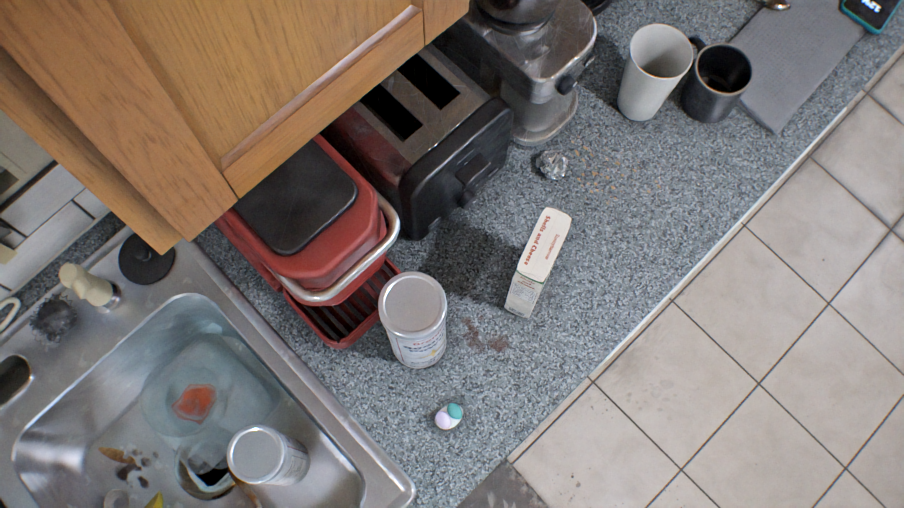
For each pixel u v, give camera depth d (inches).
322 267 28.65
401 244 41.72
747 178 42.86
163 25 17.41
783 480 72.94
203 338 46.88
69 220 40.23
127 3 16.06
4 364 39.29
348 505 44.46
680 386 75.75
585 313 40.57
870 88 85.89
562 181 42.80
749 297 78.44
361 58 24.86
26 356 39.79
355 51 24.68
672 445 74.04
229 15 18.90
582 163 43.12
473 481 38.04
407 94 36.15
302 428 45.78
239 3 18.84
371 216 29.28
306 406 39.06
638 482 73.01
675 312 77.99
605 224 42.04
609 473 73.28
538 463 73.60
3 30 13.75
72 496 41.38
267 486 44.77
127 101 17.97
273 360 39.75
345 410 38.96
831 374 76.00
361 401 39.22
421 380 39.54
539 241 34.29
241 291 40.95
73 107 16.72
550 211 34.70
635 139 43.57
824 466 73.29
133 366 42.78
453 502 37.74
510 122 37.26
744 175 42.92
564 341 40.13
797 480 72.92
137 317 40.43
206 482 45.25
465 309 40.64
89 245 41.74
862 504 72.14
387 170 35.93
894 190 82.03
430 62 36.66
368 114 35.84
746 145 43.47
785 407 75.05
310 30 22.03
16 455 38.47
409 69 39.08
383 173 36.25
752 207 45.23
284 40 21.45
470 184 40.06
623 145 43.45
